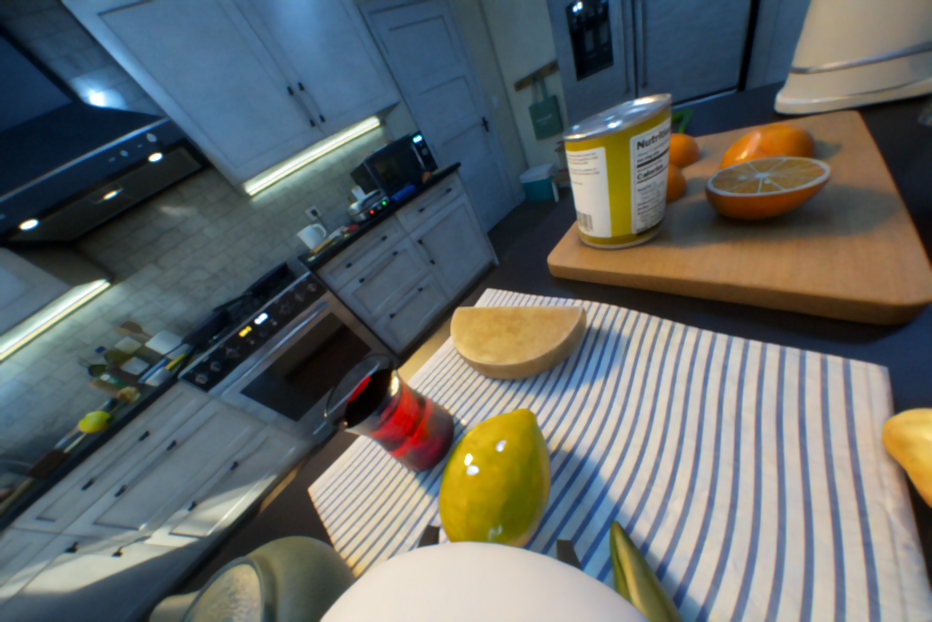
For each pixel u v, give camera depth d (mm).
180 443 987
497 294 300
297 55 1090
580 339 192
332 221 1695
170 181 1082
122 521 905
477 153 2375
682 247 195
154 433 925
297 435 1304
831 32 225
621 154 173
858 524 76
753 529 90
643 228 210
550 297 257
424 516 155
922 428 72
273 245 1503
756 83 1001
